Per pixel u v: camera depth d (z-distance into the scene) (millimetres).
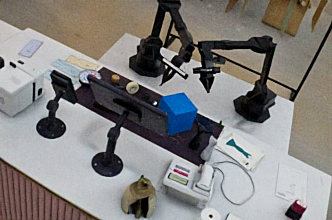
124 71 2097
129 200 1277
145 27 3810
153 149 1571
